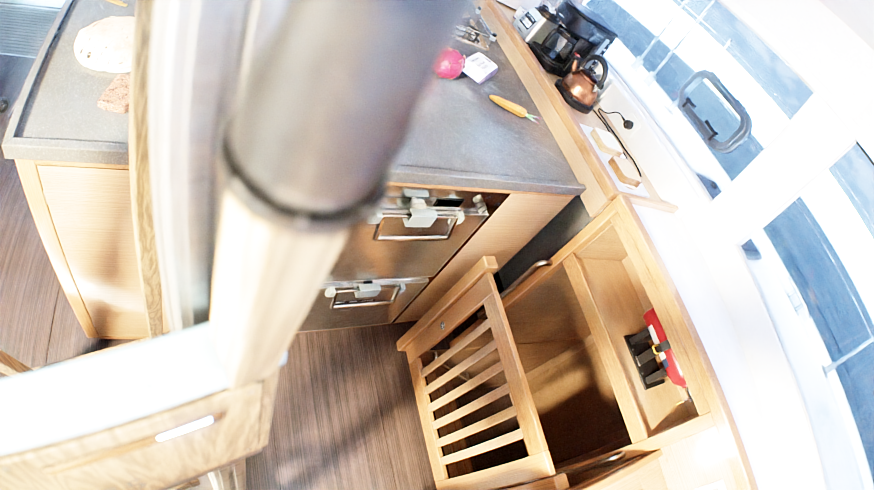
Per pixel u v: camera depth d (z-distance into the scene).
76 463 0.150
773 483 0.705
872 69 0.754
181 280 0.195
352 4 0.066
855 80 0.809
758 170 1.106
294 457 1.192
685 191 1.307
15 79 1.404
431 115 1.098
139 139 0.328
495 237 1.303
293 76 0.077
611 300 1.266
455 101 1.207
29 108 0.530
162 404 0.172
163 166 0.155
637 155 1.503
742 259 1.120
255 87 0.084
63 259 0.724
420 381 1.477
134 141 0.327
